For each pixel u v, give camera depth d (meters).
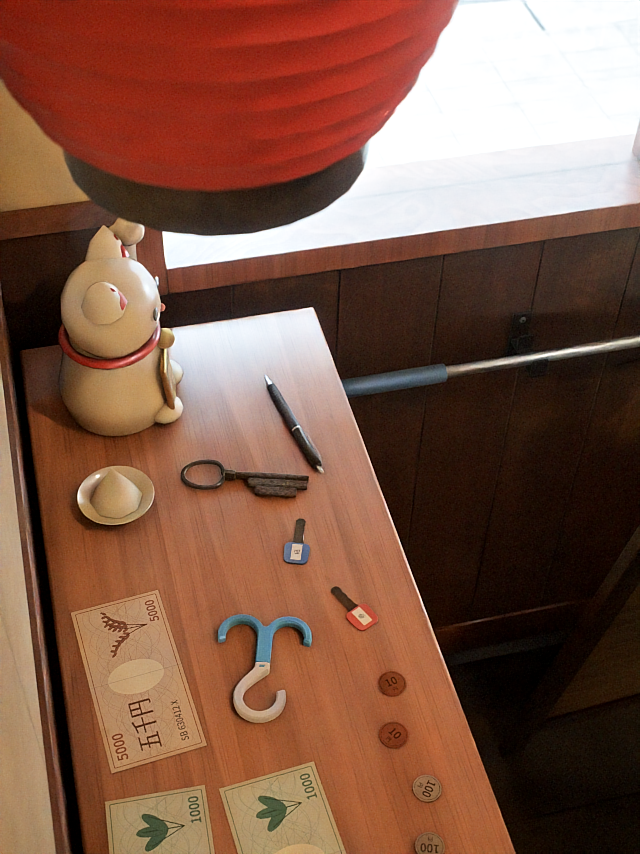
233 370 1.261
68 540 1.110
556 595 1.980
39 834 0.680
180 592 1.075
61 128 0.563
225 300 1.355
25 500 0.980
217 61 0.494
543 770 1.888
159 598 1.069
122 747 0.973
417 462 1.649
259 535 1.119
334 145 0.568
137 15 0.474
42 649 0.878
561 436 1.682
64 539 1.110
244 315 1.378
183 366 1.263
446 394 1.560
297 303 1.385
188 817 0.935
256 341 1.291
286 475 1.157
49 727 0.829
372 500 1.150
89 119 0.539
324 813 0.940
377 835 0.930
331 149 0.574
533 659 2.021
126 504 1.119
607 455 1.740
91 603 1.065
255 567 1.095
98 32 0.485
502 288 1.448
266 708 1.000
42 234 1.227
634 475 1.792
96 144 0.558
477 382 1.558
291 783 0.956
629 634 1.567
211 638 1.044
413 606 1.071
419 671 1.028
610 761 1.901
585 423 1.674
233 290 1.349
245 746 0.977
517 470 1.713
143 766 0.963
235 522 1.128
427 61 0.581
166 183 0.573
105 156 0.568
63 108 0.541
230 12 0.472
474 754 0.978
